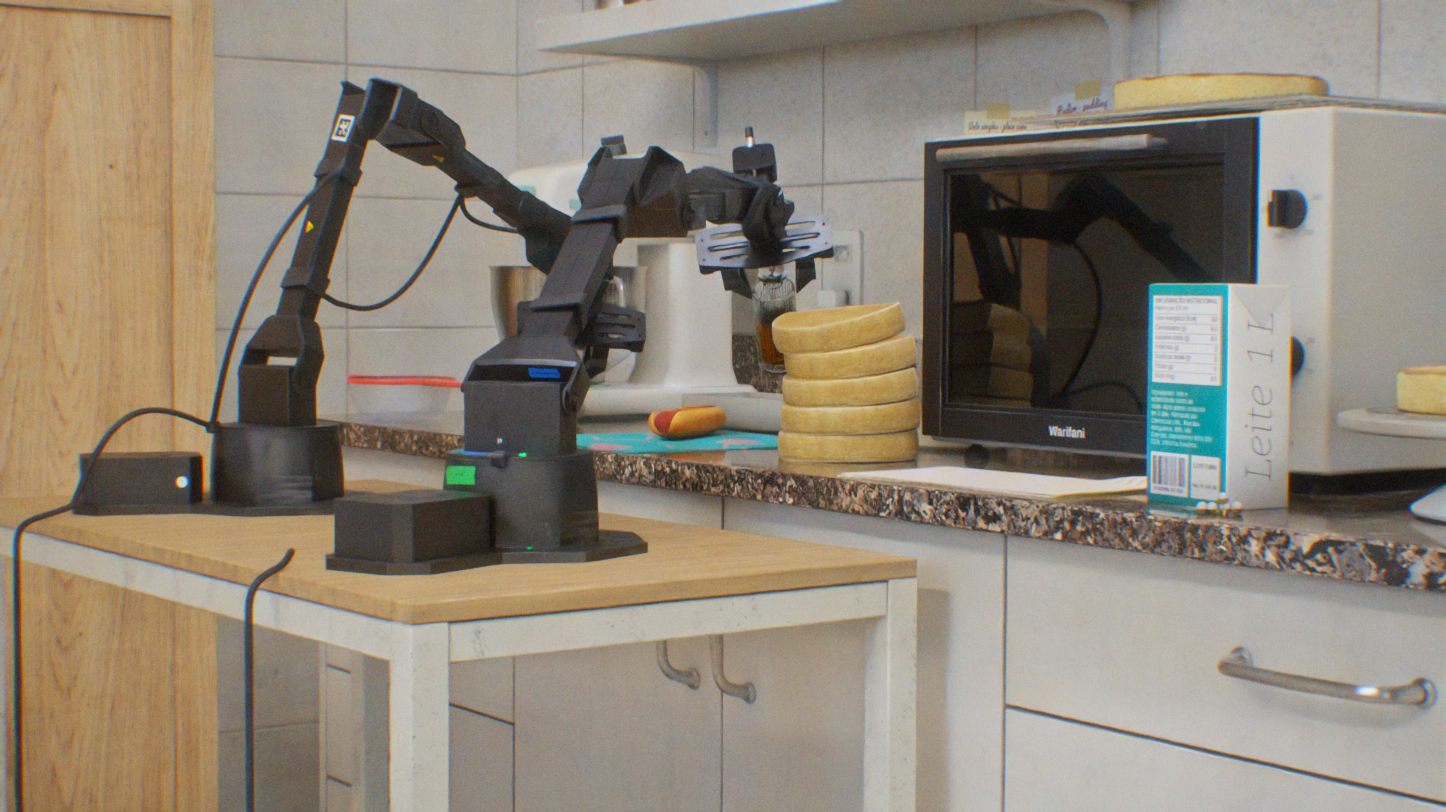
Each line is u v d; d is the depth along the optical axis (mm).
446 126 2355
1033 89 2669
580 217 2050
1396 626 1546
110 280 2795
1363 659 1569
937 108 2811
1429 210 1882
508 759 2547
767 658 2140
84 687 2797
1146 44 2519
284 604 1753
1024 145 2034
